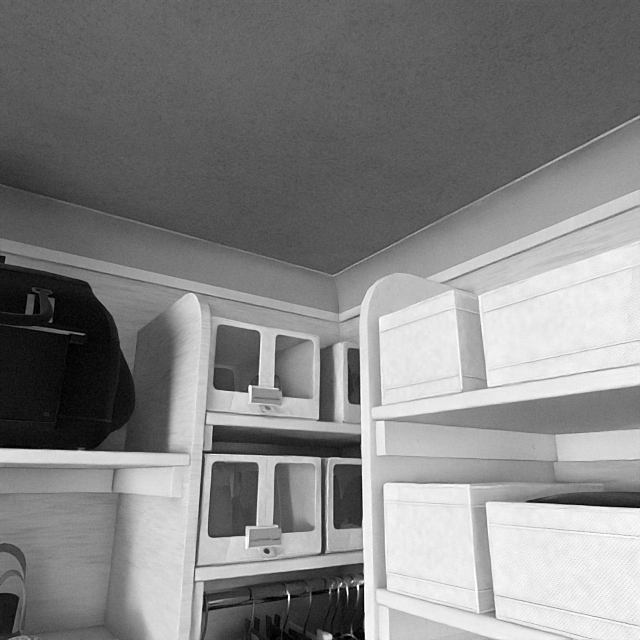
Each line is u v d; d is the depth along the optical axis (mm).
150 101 762
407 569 588
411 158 895
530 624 457
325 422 924
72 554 979
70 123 810
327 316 1465
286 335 928
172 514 789
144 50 671
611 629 404
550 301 499
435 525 566
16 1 602
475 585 511
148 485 850
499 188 985
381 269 1321
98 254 1130
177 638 697
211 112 784
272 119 799
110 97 754
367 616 621
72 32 644
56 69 702
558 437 879
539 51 670
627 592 400
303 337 948
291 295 1406
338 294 1479
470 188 987
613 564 412
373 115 789
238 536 787
